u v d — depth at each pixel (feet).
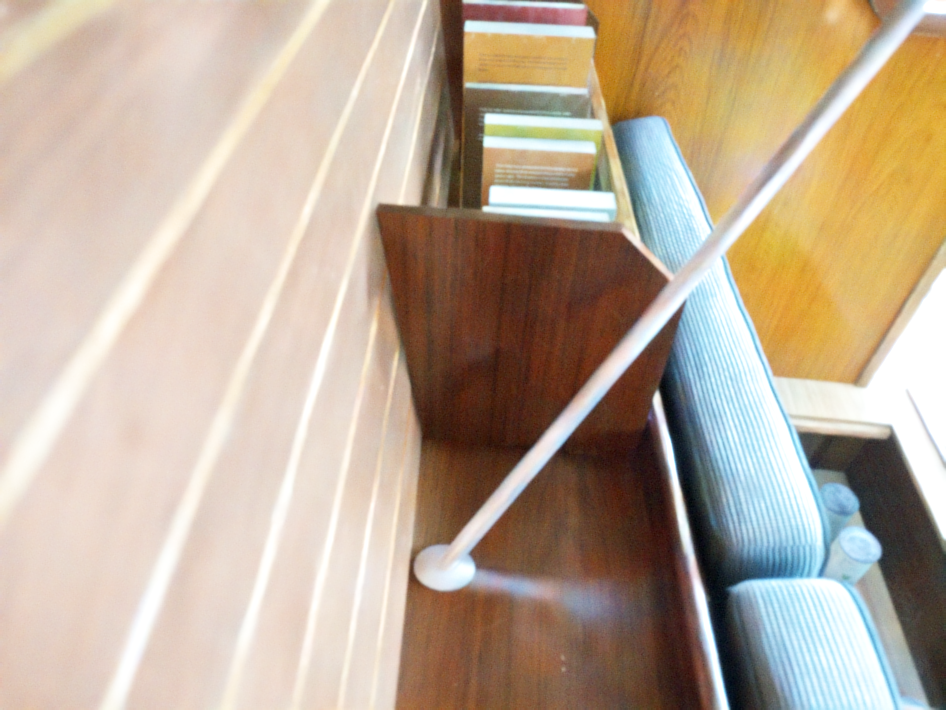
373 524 1.367
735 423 1.836
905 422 4.207
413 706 1.456
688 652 1.439
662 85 3.215
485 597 1.645
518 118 2.208
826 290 3.947
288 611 0.894
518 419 1.898
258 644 0.796
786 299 4.023
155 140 0.630
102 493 0.528
